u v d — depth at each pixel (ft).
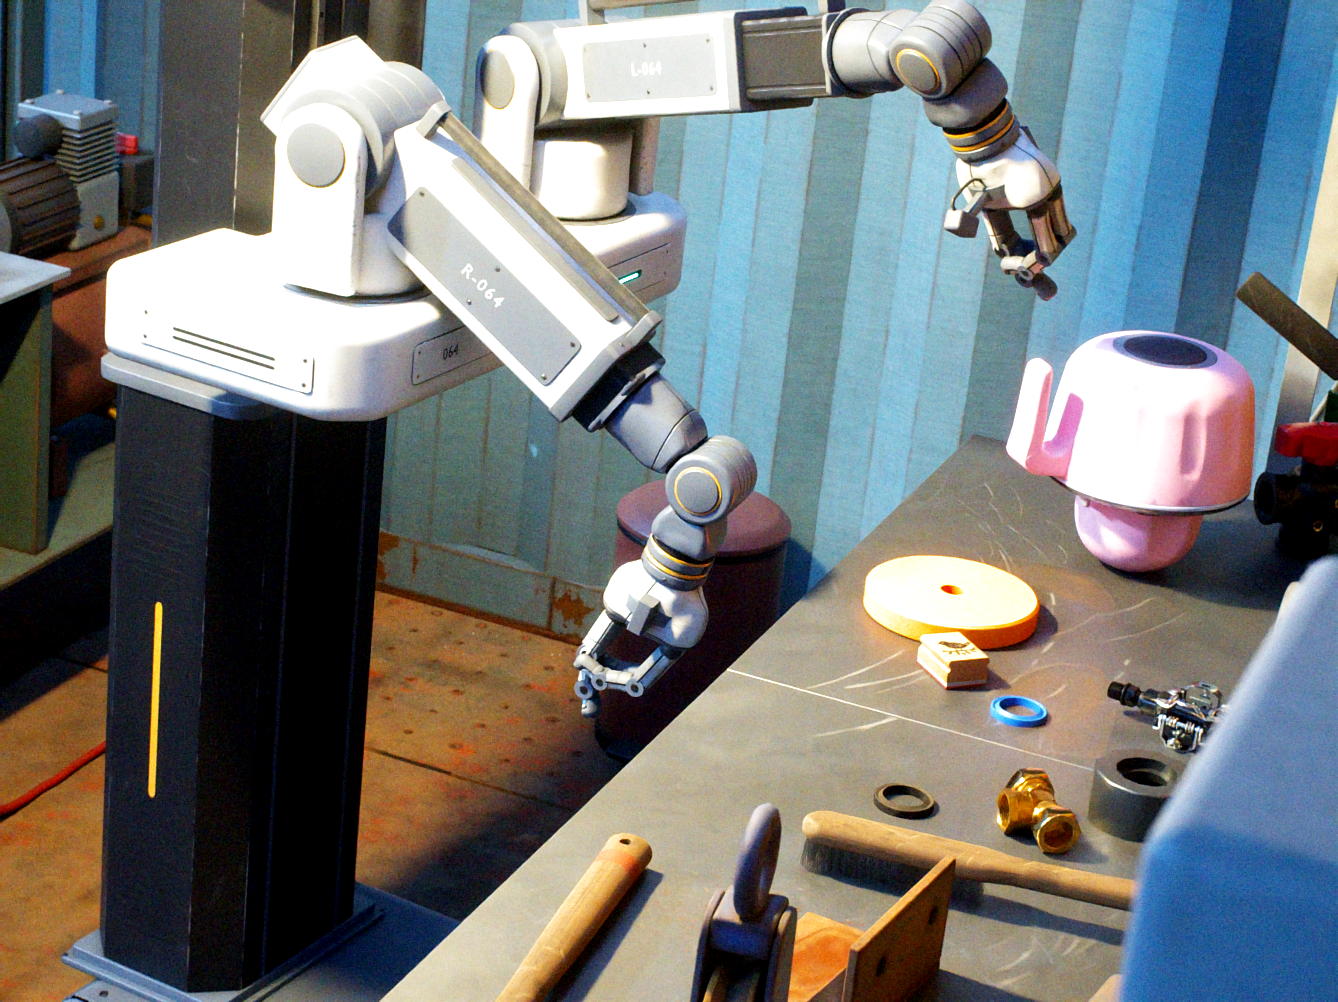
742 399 13.846
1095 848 6.839
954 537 8.597
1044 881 6.426
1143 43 12.608
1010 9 12.723
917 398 13.481
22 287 11.867
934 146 13.121
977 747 7.282
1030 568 8.432
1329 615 1.846
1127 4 12.630
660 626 8.089
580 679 8.327
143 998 9.607
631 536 13.093
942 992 6.153
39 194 12.797
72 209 13.005
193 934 9.470
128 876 9.533
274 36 8.444
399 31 8.505
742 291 13.686
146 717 9.286
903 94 13.169
